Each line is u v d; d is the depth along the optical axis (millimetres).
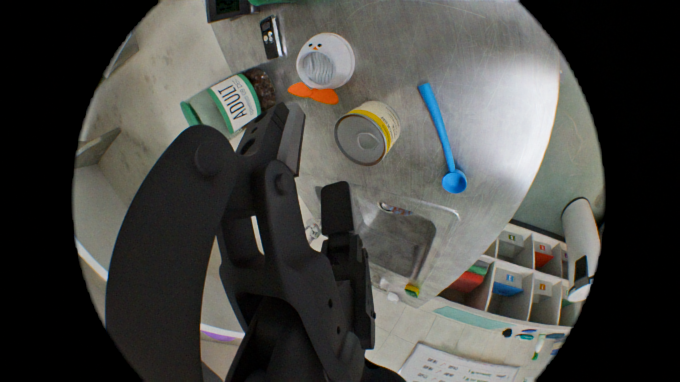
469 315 593
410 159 220
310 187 495
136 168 157
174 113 207
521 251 699
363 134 170
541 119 54
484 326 597
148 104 136
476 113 114
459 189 184
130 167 141
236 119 224
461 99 116
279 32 151
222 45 208
